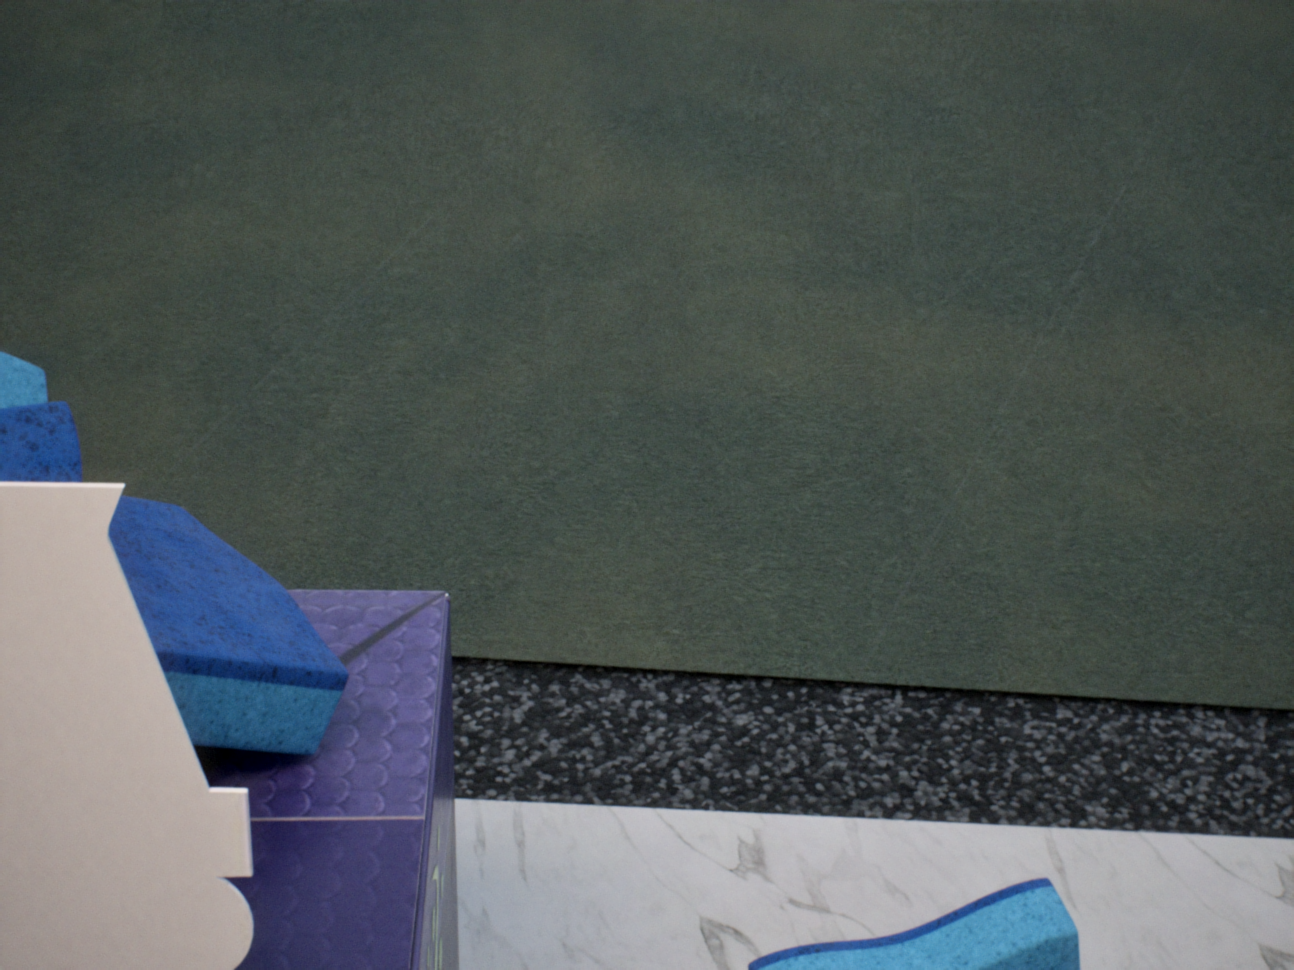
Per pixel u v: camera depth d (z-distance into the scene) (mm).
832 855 927
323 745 702
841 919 899
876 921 898
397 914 648
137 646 541
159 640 649
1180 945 892
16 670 543
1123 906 908
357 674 730
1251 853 933
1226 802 2068
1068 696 2179
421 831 671
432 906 704
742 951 884
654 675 2189
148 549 706
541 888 908
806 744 2117
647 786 2067
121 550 696
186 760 554
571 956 880
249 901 651
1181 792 2077
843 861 924
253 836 670
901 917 900
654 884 912
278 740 682
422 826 673
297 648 686
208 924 574
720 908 902
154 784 557
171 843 564
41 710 548
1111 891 914
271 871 659
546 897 904
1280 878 923
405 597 766
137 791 558
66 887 569
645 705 2154
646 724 2133
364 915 647
